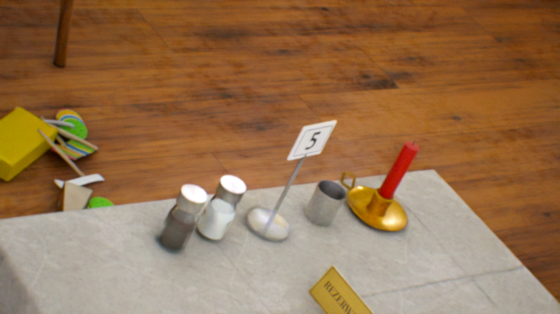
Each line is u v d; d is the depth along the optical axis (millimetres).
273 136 3741
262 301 1920
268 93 3899
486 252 2231
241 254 1982
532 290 2199
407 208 2240
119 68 3703
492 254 2234
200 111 3696
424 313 2043
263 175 3583
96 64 3675
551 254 3830
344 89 4081
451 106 4255
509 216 3897
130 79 3683
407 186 2290
